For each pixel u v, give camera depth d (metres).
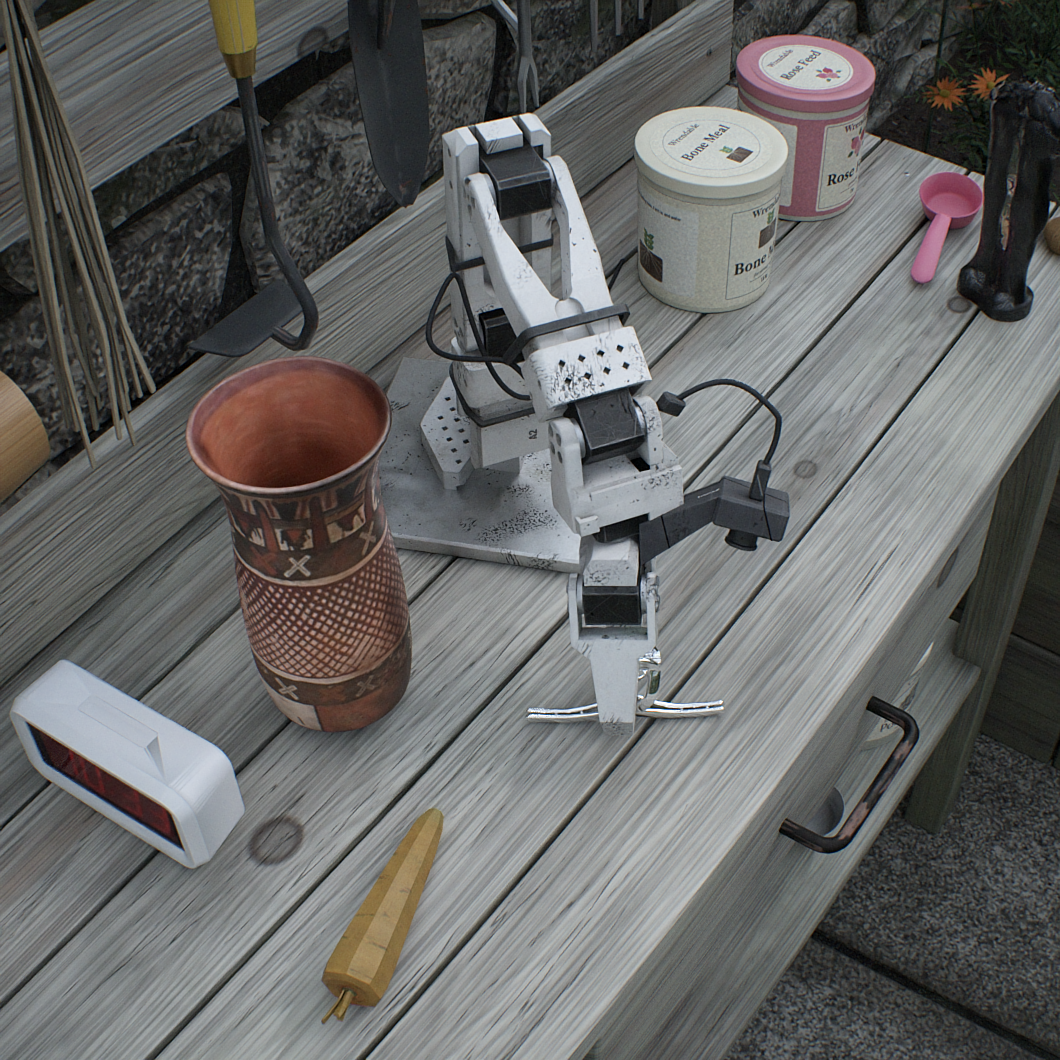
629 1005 0.769
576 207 0.766
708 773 0.820
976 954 1.596
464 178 0.766
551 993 0.729
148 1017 0.719
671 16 1.248
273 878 0.778
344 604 0.753
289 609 0.751
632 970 0.737
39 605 0.866
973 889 1.656
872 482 0.975
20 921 0.758
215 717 0.854
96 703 0.775
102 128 0.753
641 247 1.101
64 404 0.781
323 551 0.727
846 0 1.624
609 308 0.746
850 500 0.963
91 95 0.737
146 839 0.784
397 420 1.007
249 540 0.729
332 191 1.019
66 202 0.707
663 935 0.751
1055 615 1.621
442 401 0.996
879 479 0.976
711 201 1.028
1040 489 1.317
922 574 0.917
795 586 0.913
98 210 0.852
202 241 0.945
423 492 0.959
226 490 0.696
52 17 0.776
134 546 0.919
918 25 1.843
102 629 0.901
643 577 0.774
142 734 0.761
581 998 0.726
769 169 1.029
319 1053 0.707
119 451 0.872
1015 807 1.732
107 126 0.756
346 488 0.701
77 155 0.691
